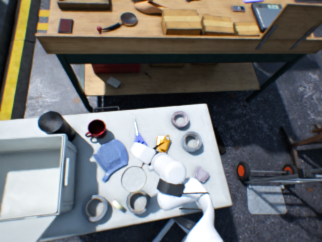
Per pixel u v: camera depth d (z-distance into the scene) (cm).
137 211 89.1
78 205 90.5
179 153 106.5
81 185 93.8
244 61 144.5
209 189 101.7
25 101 179.5
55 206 88.5
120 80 173.0
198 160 106.6
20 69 186.8
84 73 172.6
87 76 169.8
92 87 166.6
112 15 123.1
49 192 90.3
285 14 103.4
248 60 143.9
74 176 92.5
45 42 101.2
